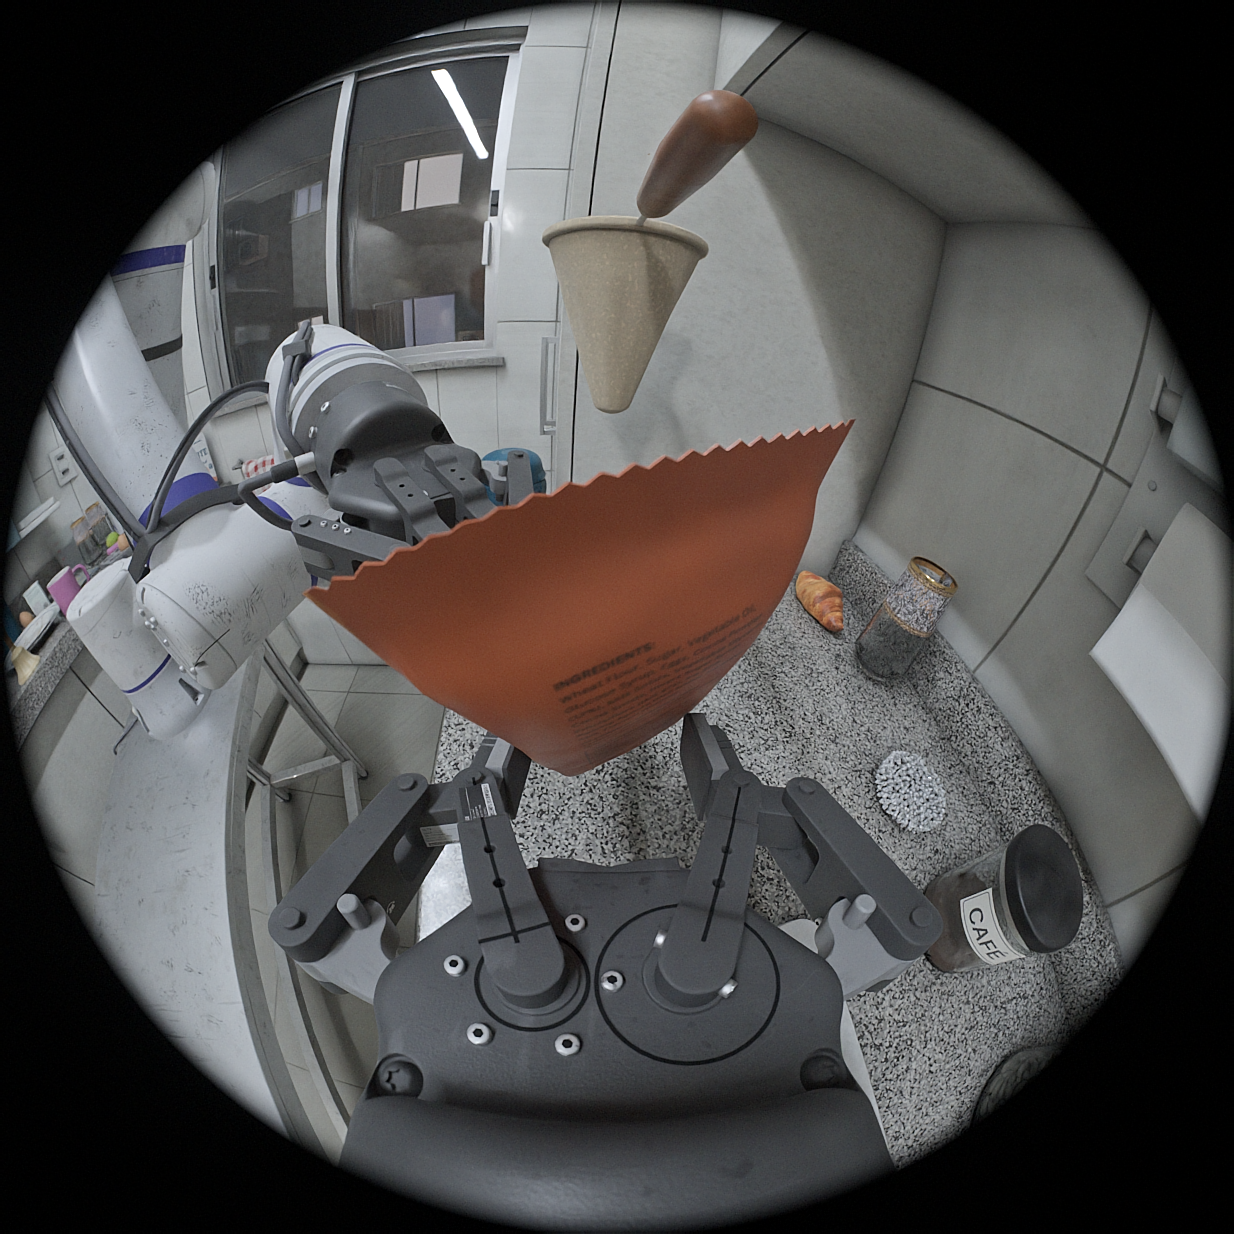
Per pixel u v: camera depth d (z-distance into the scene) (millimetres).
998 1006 95
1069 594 188
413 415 154
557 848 229
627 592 51
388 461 141
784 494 56
